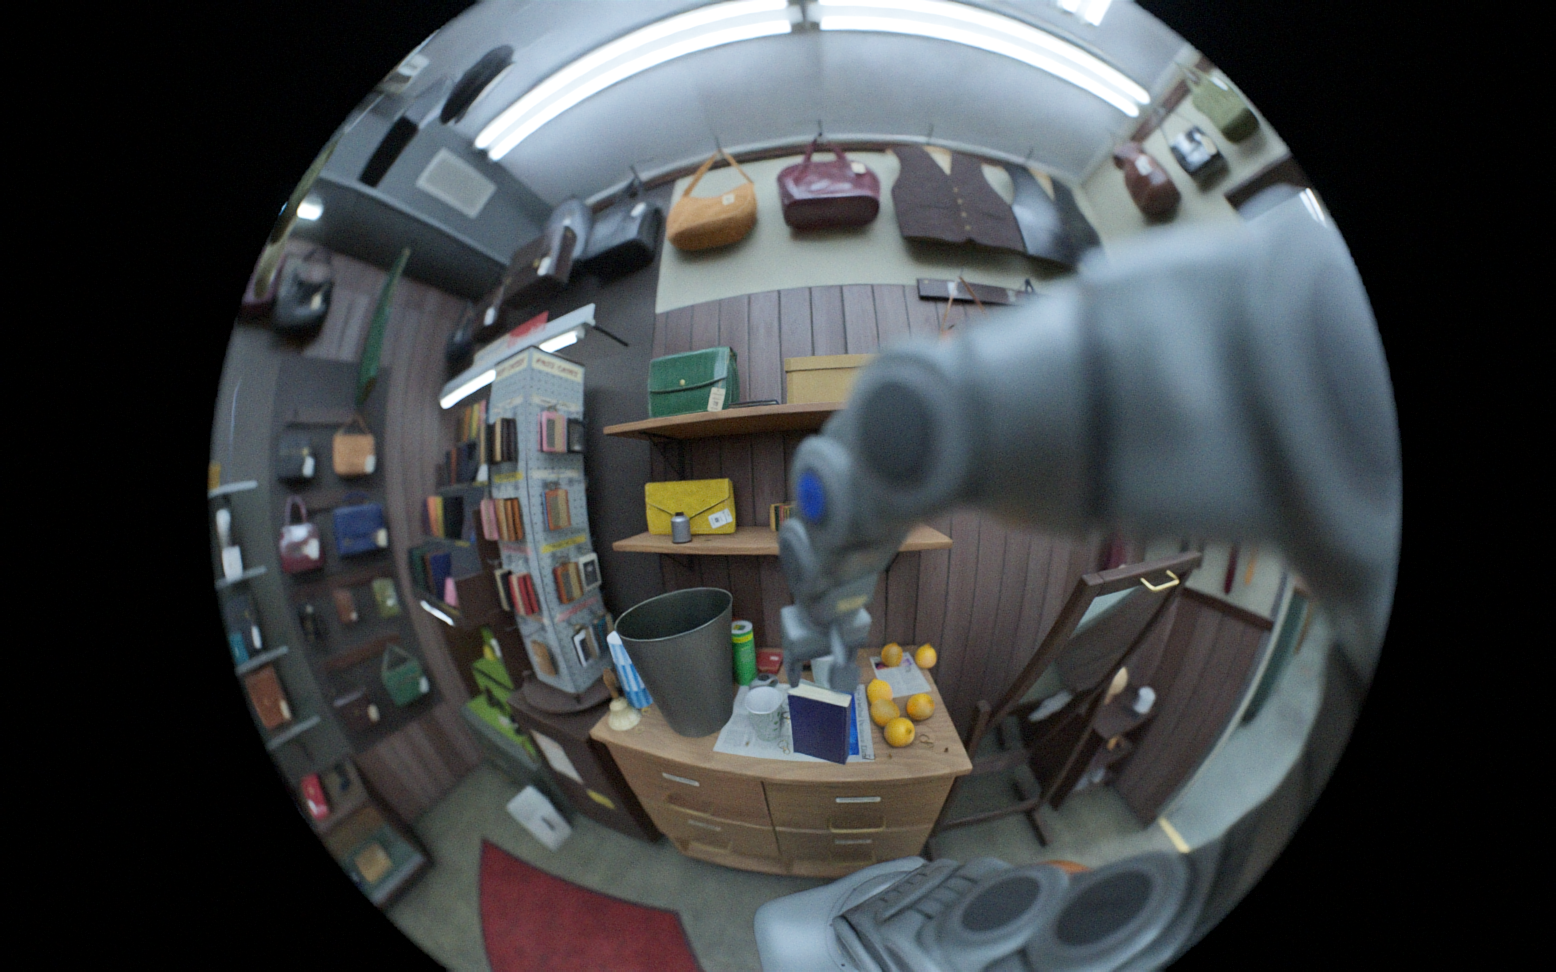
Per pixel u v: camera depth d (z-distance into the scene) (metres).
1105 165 0.360
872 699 0.560
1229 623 0.285
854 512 0.153
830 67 0.332
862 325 0.744
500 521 0.502
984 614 0.786
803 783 0.390
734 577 0.846
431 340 0.610
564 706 0.547
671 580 0.869
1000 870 0.086
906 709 0.549
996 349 0.070
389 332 0.376
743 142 0.655
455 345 0.652
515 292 0.563
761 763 0.425
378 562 0.424
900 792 0.389
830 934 0.122
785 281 0.747
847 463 0.155
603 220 0.650
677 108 0.438
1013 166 0.524
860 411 0.125
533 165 0.429
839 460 0.155
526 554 0.568
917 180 0.577
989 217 0.565
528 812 0.446
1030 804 0.552
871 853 0.419
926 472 0.100
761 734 0.477
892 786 0.389
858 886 0.181
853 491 0.151
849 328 0.748
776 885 0.479
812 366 0.565
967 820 0.578
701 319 0.782
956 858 0.499
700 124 0.534
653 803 0.464
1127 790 0.409
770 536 0.682
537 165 0.440
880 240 0.705
